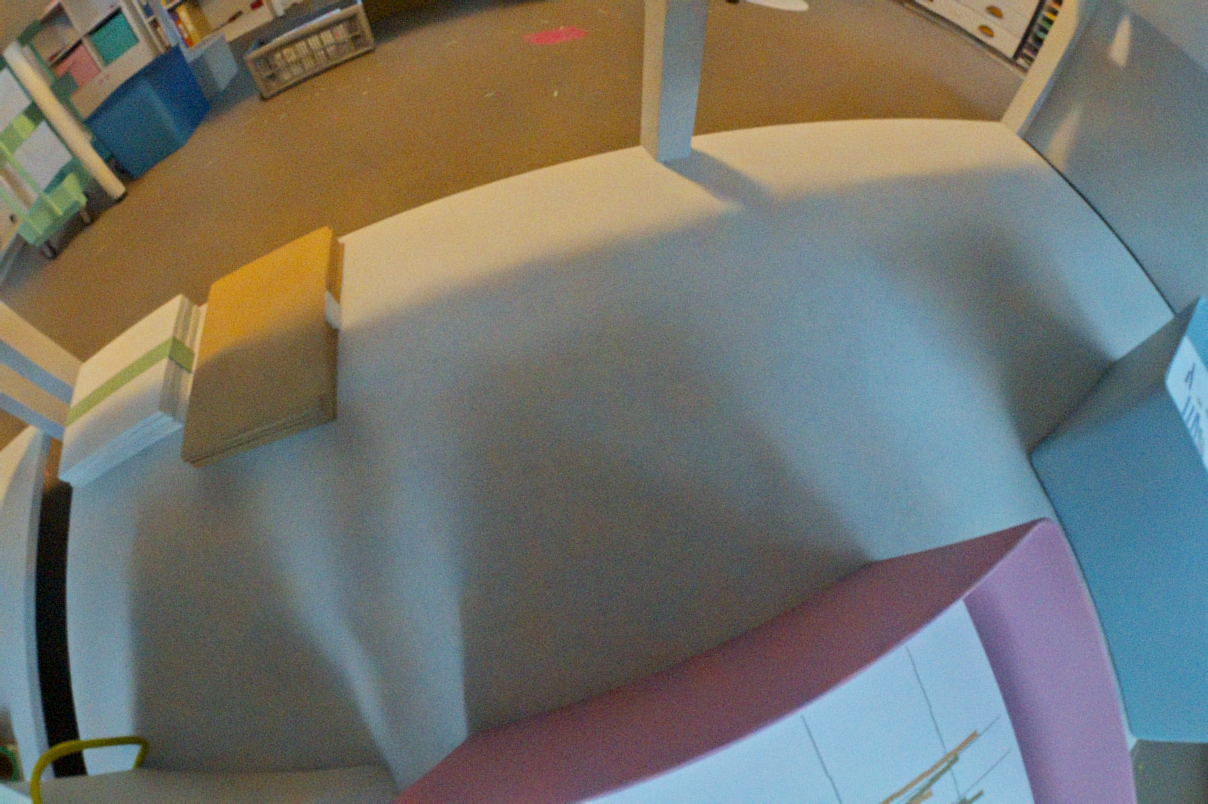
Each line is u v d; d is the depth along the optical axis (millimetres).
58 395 298
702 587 255
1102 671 90
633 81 777
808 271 368
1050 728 113
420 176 642
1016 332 338
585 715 184
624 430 303
